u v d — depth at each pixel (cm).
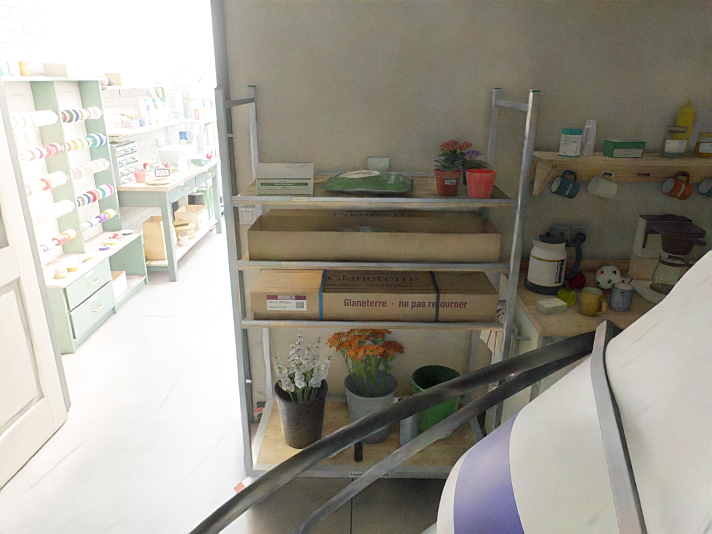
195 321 392.2
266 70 218.3
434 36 213.2
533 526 14.0
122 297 414.0
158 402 294.2
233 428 272.9
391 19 211.2
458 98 221.4
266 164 191.0
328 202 179.0
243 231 242.4
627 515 10.4
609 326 18.2
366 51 215.4
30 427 248.4
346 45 214.7
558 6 209.0
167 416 282.1
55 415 266.9
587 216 238.4
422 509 222.7
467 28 212.1
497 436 18.1
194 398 298.1
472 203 178.7
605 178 230.6
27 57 348.2
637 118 223.5
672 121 223.8
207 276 481.0
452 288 197.4
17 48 338.0
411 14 210.5
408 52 215.4
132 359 338.7
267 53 216.0
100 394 301.1
